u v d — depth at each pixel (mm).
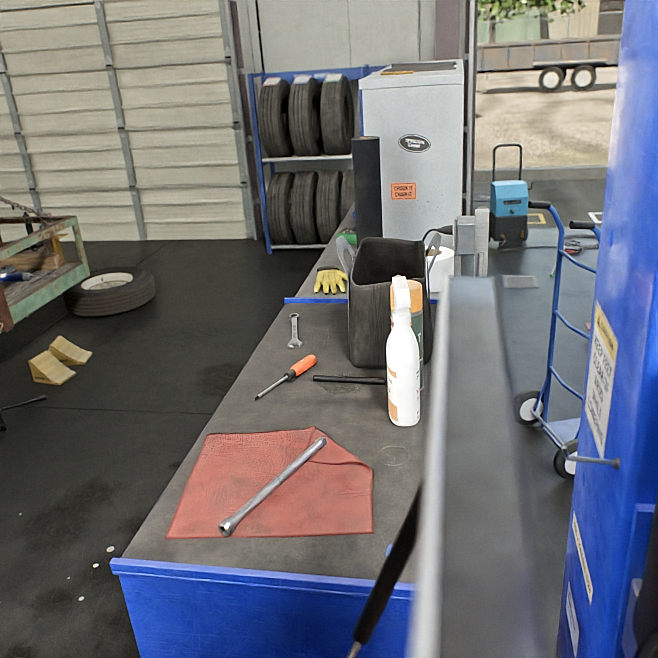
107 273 5351
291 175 6048
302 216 5820
